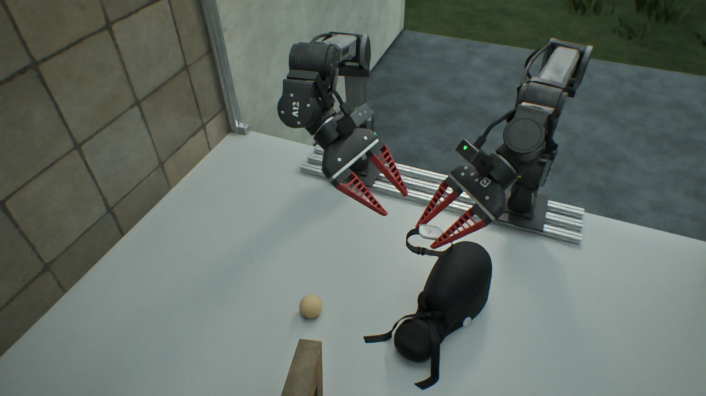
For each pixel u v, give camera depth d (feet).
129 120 3.726
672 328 3.294
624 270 3.665
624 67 11.743
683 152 9.252
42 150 3.102
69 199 3.393
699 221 7.902
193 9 4.078
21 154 2.976
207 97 4.563
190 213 4.178
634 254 3.779
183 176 4.528
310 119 2.389
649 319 3.348
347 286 3.586
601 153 9.260
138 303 3.497
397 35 13.100
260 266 3.736
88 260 3.700
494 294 3.518
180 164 4.441
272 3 6.794
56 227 3.351
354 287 3.579
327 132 2.573
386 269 3.700
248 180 4.492
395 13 12.417
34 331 3.337
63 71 3.098
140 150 3.919
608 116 10.188
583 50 3.048
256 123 7.217
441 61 12.084
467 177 2.627
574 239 3.838
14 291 3.173
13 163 2.943
